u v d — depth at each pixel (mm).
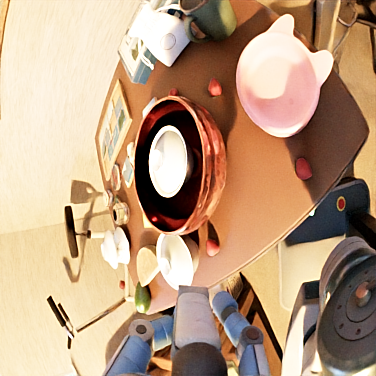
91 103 628
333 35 199
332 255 141
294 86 160
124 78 492
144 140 292
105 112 616
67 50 373
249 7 198
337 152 143
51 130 540
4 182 402
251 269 924
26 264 622
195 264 272
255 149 231
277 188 211
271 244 221
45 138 534
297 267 532
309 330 185
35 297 577
